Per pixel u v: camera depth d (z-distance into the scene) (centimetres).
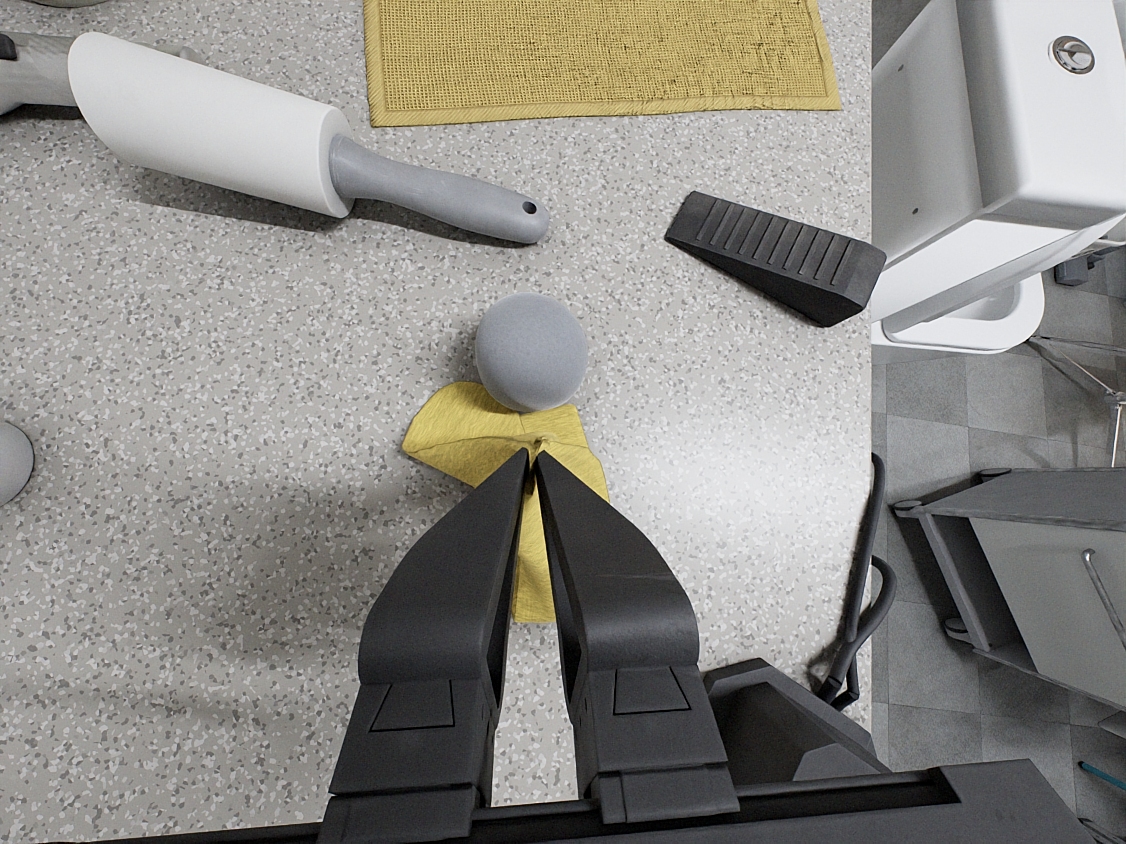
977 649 102.1
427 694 5.6
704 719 5.5
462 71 24.5
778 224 22.5
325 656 18.8
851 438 22.7
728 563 21.0
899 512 112.9
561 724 19.1
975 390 125.2
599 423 21.7
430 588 6.3
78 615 18.3
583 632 6.0
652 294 23.2
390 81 24.0
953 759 106.4
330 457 20.3
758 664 19.7
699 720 5.5
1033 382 127.3
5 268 20.5
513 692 19.2
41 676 17.8
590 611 6.0
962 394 124.6
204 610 18.7
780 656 20.4
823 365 23.3
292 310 21.4
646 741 5.3
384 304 21.8
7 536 18.5
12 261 20.6
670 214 24.2
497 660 8.8
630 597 6.2
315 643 18.8
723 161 25.1
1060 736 109.7
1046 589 83.6
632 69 25.5
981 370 126.5
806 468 22.2
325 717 18.4
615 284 23.1
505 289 22.5
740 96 25.8
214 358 20.6
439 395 21.0
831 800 5.2
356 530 19.8
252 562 19.2
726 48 26.5
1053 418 125.8
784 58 26.7
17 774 17.1
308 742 18.2
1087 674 81.1
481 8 25.4
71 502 19.0
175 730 17.8
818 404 22.9
